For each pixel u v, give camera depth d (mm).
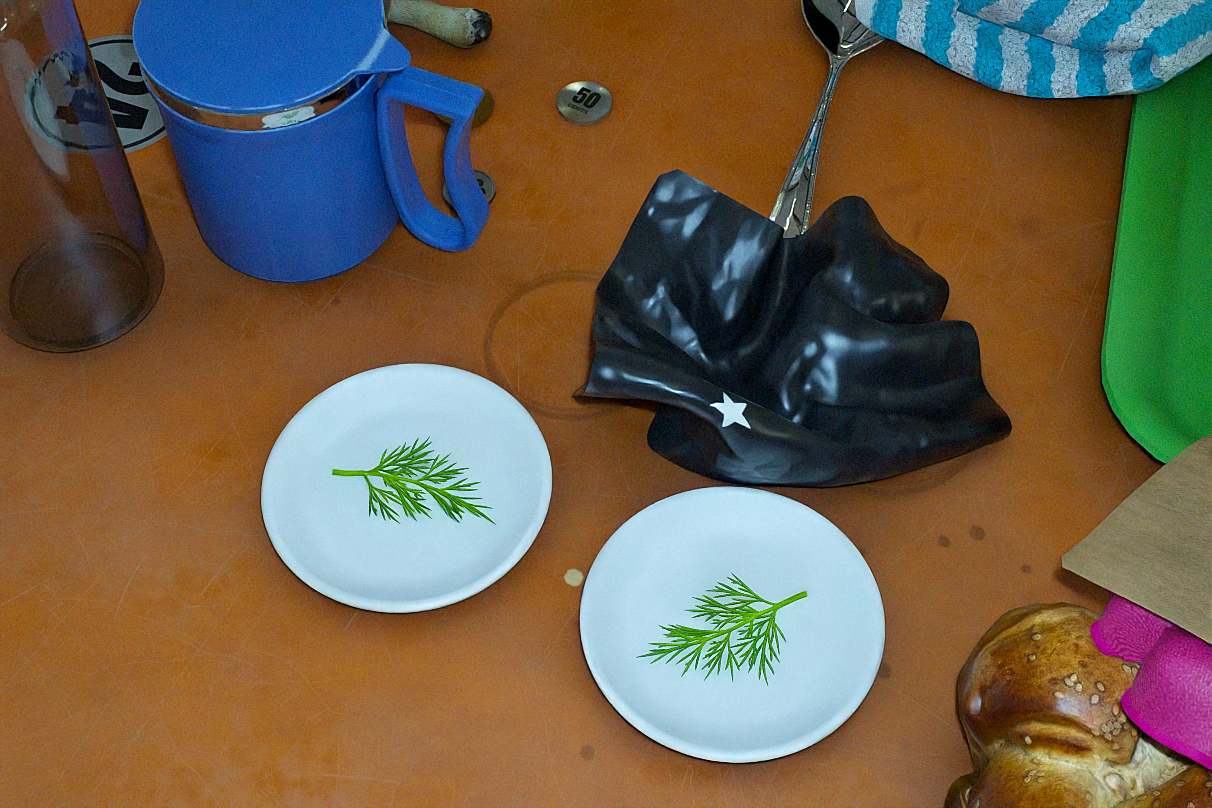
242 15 590
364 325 643
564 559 586
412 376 616
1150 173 653
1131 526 498
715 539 585
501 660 565
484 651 567
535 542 590
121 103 707
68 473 606
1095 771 492
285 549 574
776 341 612
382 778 542
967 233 667
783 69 718
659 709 549
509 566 570
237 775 543
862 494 600
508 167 687
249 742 549
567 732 550
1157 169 657
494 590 579
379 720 553
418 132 698
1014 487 602
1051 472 605
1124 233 636
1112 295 620
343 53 580
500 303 648
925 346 604
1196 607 470
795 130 698
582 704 556
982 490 601
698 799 538
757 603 571
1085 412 620
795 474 574
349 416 612
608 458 609
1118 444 612
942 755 546
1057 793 483
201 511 597
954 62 704
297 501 593
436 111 585
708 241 621
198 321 644
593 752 547
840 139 695
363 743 548
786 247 652
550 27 732
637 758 545
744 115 703
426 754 546
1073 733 491
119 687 560
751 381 613
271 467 592
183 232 669
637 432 615
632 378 552
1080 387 626
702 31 731
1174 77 690
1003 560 585
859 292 614
